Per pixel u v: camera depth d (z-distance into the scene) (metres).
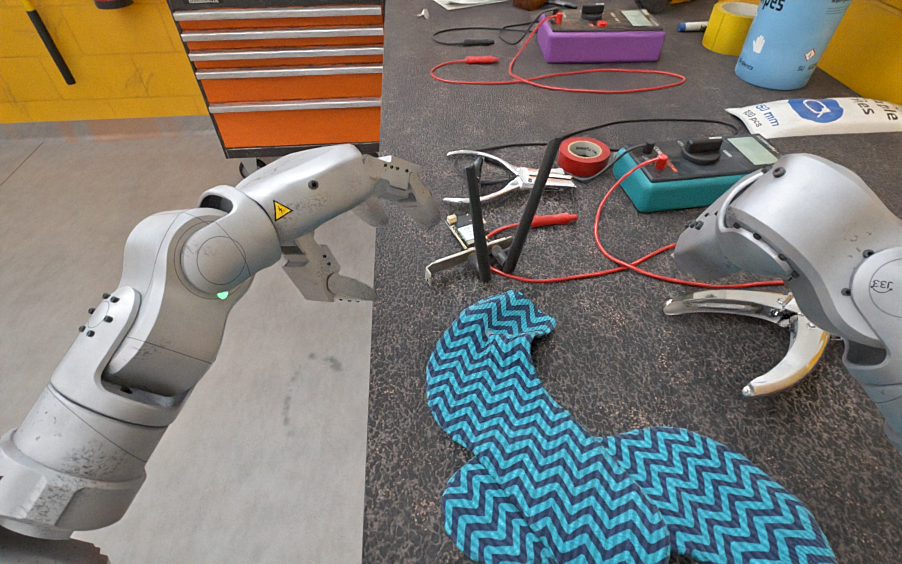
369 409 0.383
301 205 0.298
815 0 0.685
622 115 0.721
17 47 2.147
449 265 0.483
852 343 0.263
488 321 0.422
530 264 0.498
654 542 0.305
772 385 0.366
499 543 0.310
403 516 0.327
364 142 2.034
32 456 0.221
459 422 0.368
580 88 0.785
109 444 0.231
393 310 0.455
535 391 0.388
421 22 1.006
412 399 0.389
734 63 0.853
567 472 0.337
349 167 0.315
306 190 0.297
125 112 2.389
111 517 0.240
